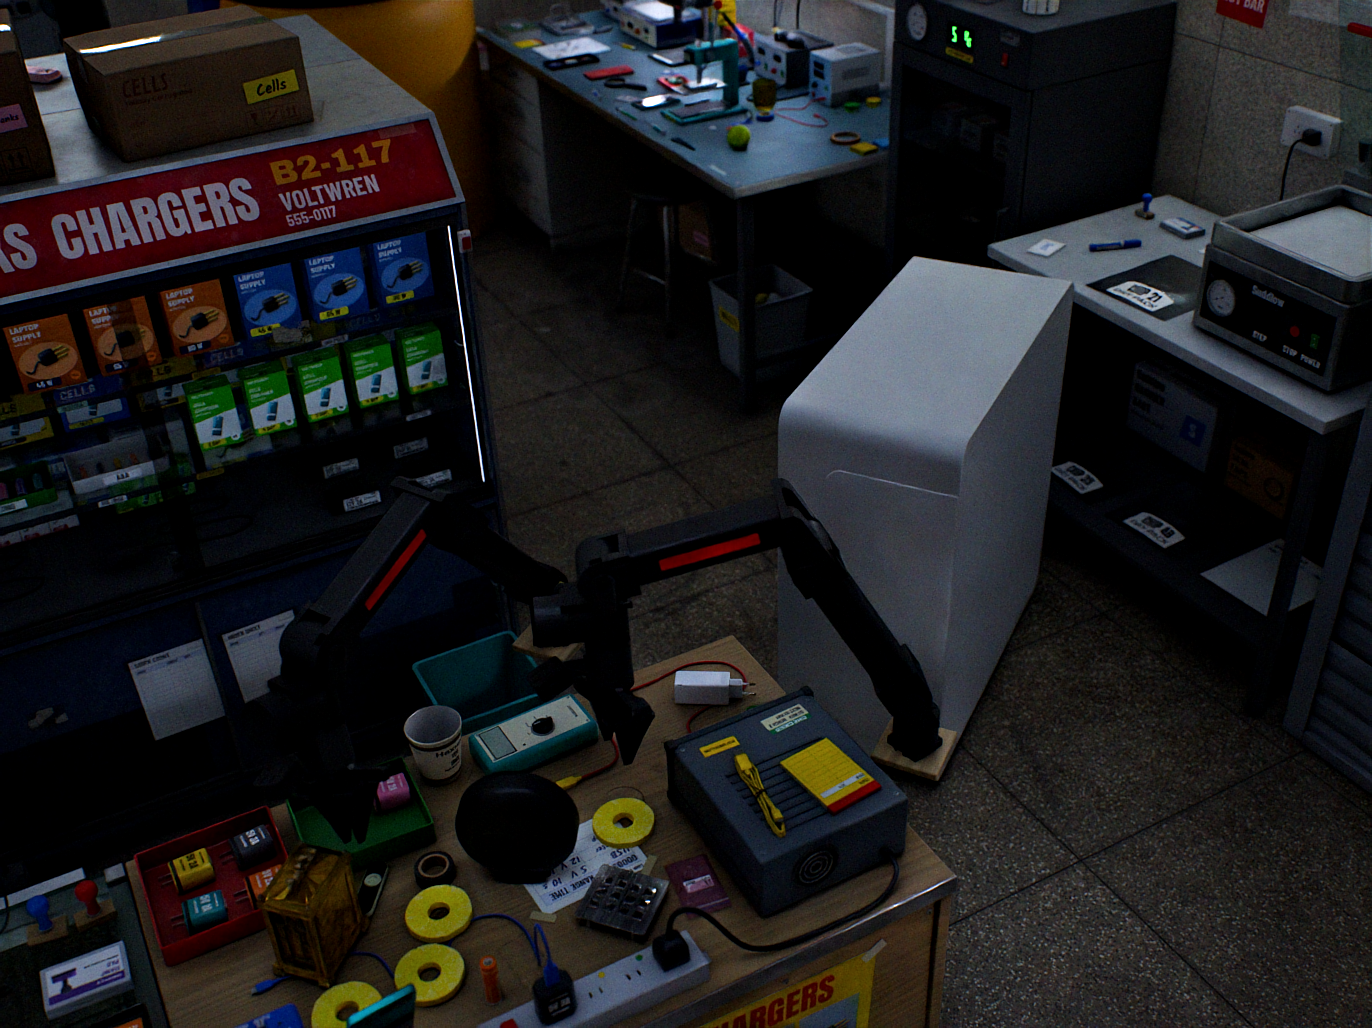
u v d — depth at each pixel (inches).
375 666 123.37
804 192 214.84
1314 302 110.82
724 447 170.96
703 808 69.49
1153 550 137.83
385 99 109.78
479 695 126.62
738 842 66.49
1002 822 118.83
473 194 224.03
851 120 177.09
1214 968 105.87
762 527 65.60
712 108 181.08
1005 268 140.56
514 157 223.36
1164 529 140.14
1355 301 108.24
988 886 113.23
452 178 106.26
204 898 67.87
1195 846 115.77
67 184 97.00
